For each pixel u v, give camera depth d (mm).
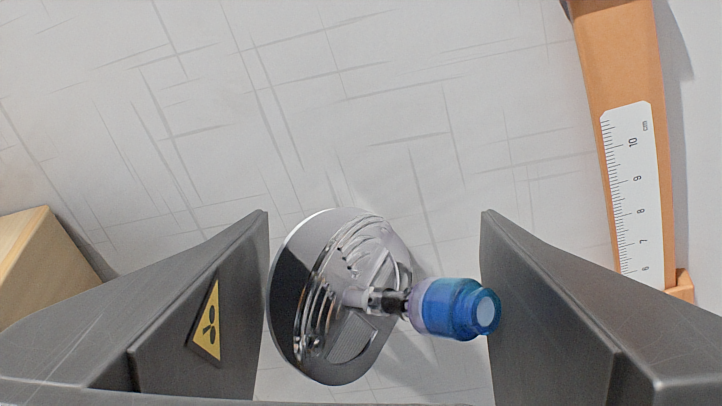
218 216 146
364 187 138
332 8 112
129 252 157
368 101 124
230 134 131
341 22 113
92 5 113
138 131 132
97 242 155
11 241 137
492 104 122
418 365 179
